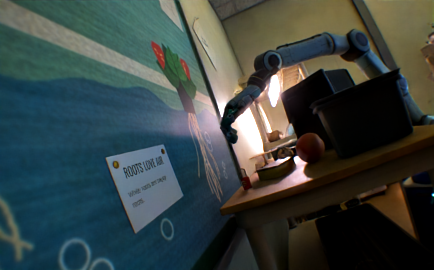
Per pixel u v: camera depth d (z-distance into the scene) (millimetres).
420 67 2385
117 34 378
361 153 437
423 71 2374
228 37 3114
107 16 364
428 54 1883
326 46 770
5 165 150
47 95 208
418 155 350
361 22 2591
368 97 432
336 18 2684
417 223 856
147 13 550
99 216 219
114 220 236
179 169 428
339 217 970
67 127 220
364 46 785
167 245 305
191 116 592
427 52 1897
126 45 397
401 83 784
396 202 1957
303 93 739
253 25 3010
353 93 431
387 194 2224
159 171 359
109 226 226
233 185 718
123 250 230
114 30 373
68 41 258
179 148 461
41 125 192
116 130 297
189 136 532
